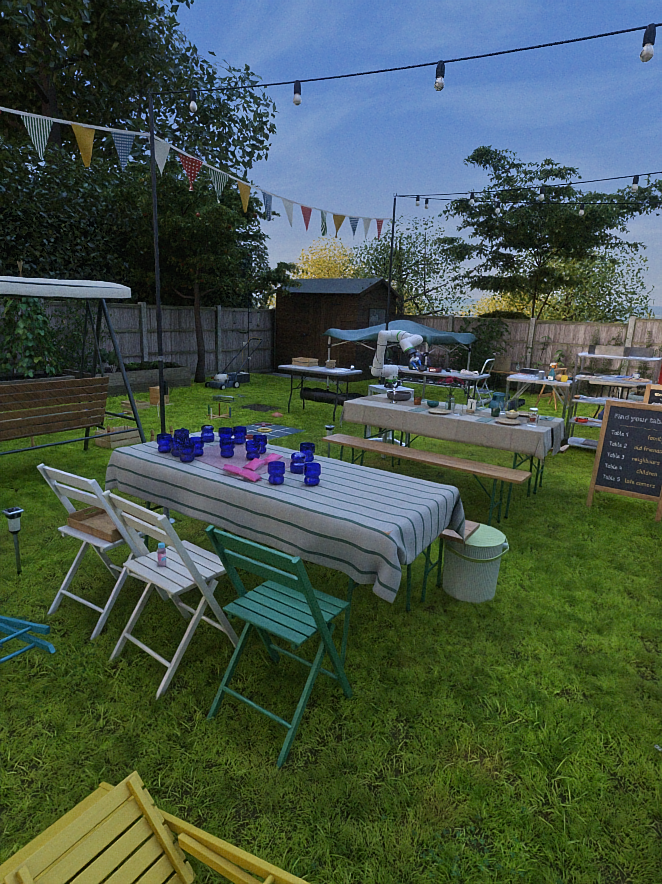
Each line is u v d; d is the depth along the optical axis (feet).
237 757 6.178
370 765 6.170
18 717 6.679
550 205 39.850
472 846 5.280
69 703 6.886
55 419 14.972
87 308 15.869
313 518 7.225
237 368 41.240
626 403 14.563
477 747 6.492
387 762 6.224
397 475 8.922
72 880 4.825
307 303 40.766
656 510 14.812
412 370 26.539
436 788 5.852
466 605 9.634
